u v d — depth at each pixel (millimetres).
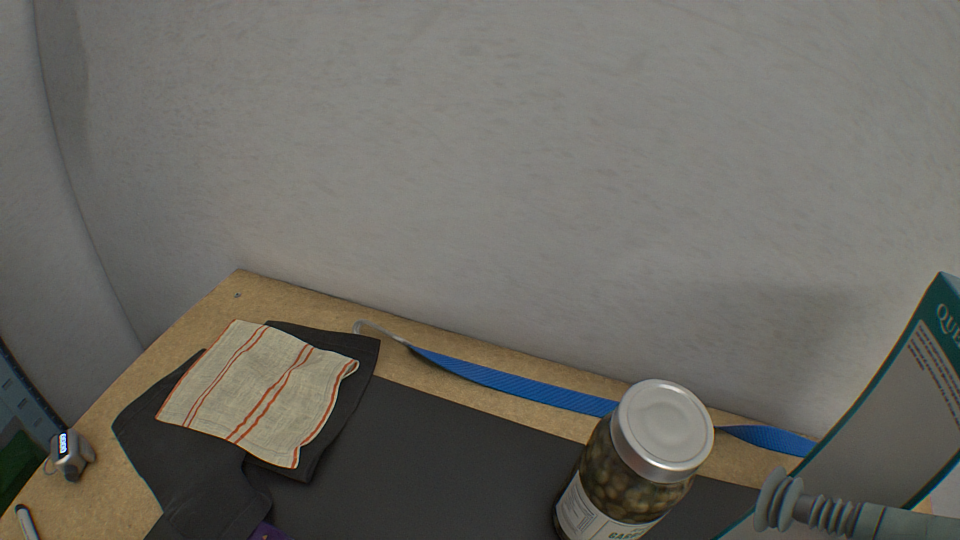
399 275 451
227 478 288
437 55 287
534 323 414
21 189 578
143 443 339
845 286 225
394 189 386
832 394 281
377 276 466
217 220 530
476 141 323
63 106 540
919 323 71
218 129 425
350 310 492
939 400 55
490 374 414
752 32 167
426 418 376
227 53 352
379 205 405
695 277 305
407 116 332
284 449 326
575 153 293
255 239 518
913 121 108
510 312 418
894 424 81
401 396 396
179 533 260
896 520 57
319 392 388
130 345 1020
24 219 610
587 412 374
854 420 109
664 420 203
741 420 349
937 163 105
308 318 482
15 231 593
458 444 355
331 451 349
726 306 304
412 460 343
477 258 396
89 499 284
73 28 399
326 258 483
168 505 286
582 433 358
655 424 202
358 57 312
